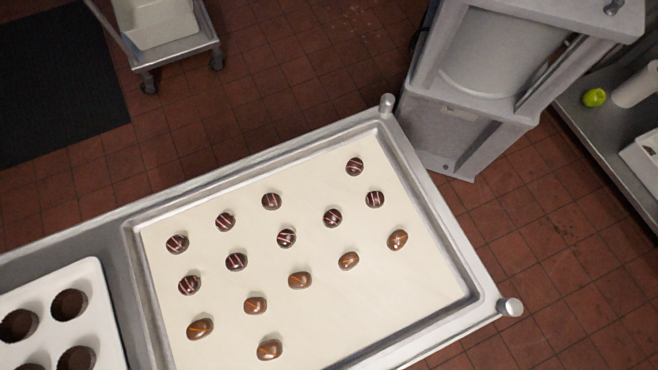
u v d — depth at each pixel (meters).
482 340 1.241
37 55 1.684
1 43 1.709
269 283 0.489
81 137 1.525
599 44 0.726
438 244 0.512
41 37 1.724
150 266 0.496
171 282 0.488
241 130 1.546
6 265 0.500
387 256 0.503
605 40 0.714
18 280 0.493
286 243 0.492
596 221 1.403
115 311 0.479
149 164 1.483
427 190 0.546
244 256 0.490
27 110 1.571
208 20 1.517
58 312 0.469
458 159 1.460
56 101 1.588
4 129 1.535
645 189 1.241
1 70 1.650
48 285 0.483
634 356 1.225
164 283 0.488
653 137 1.298
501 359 1.219
